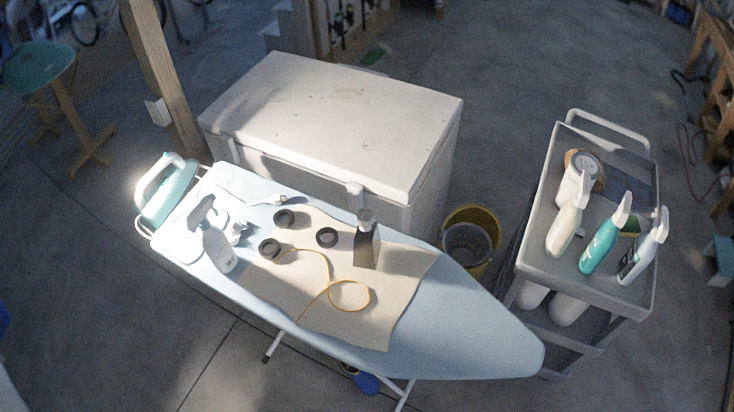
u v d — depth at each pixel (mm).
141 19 1089
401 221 1340
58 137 2839
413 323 949
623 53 3361
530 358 875
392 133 1387
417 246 1078
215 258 976
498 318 945
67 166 2599
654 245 899
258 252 1078
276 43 3113
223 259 993
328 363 1743
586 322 1295
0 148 2878
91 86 3286
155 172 1117
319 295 1000
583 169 1059
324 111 1469
